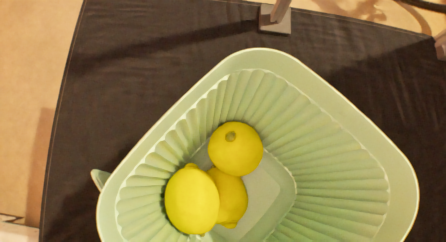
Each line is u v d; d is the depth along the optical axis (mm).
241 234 485
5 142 1181
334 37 581
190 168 407
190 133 326
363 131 245
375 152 255
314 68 562
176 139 298
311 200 417
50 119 1223
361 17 1470
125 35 543
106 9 551
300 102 285
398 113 559
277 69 262
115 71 527
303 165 416
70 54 526
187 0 569
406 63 586
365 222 272
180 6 565
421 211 521
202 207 371
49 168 480
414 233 511
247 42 561
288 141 384
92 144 496
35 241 778
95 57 529
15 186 1146
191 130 329
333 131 280
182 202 371
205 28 559
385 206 257
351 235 276
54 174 479
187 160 471
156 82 529
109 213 219
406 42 598
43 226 458
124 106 515
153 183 346
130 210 265
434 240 511
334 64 568
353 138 264
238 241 481
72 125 500
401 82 575
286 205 482
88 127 502
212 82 251
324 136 300
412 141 550
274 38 568
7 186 1142
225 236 482
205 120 337
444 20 1539
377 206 269
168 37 549
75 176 482
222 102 326
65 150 490
